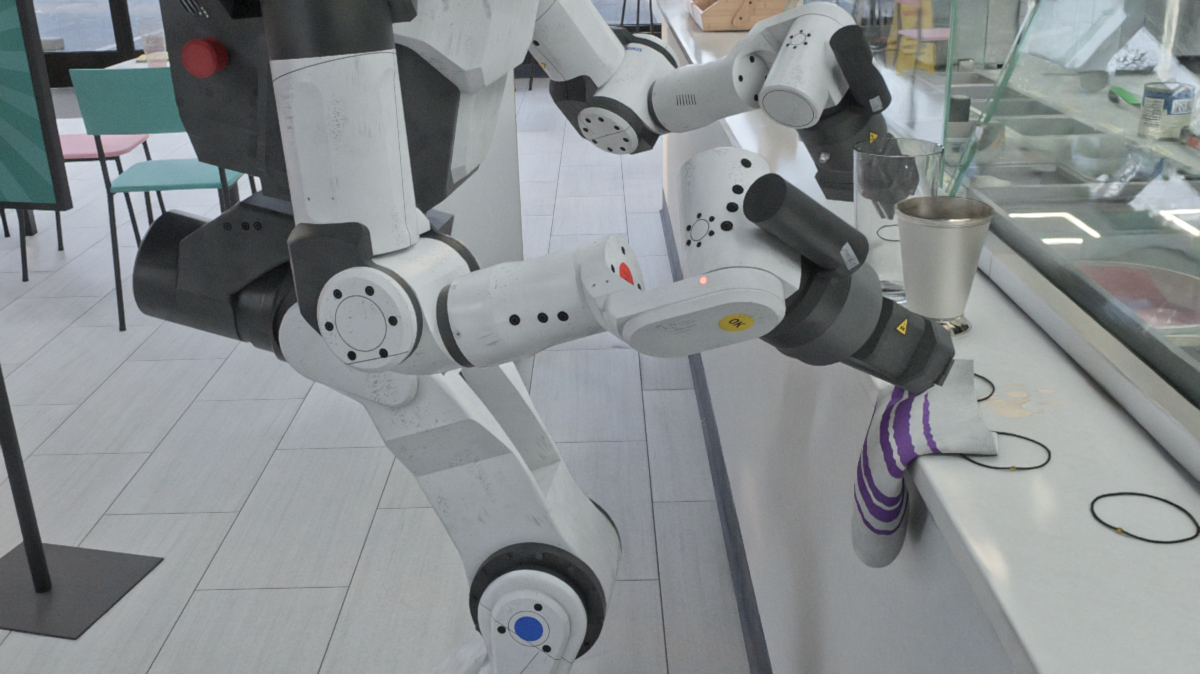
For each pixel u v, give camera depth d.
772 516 1.767
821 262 0.759
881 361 0.834
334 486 2.633
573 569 1.144
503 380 1.204
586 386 3.126
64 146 4.131
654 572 2.264
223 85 0.988
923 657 0.921
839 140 1.194
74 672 2.018
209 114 1.000
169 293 1.118
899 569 0.991
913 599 0.947
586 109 1.312
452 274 0.867
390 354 0.812
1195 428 0.819
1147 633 0.644
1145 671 0.613
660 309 0.739
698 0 3.656
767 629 1.858
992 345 1.049
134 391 3.180
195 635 2.111
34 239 4.673
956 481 0.813
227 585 2.263
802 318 0.778
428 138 0.981
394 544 2.389
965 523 0.760
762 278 0.728
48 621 2.154
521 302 0.802
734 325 0.748
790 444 1.573
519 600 1.132
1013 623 0.657
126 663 2.038
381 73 0.810
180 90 0.996
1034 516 0.766
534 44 1.286
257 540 2.419
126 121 3.402
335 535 2.429
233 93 0.989
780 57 1.148
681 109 1.279
